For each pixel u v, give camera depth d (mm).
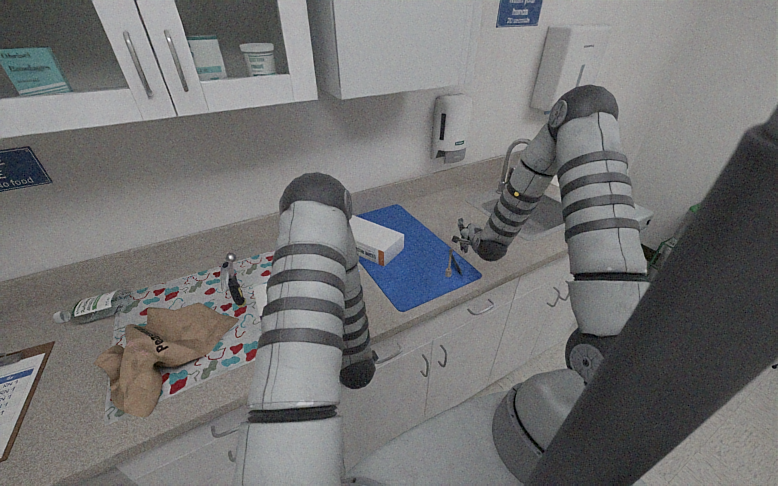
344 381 673
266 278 1107
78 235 997
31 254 963
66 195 933
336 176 1329
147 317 934
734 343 134
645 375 167
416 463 540
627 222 478
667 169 2364
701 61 2044
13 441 697
